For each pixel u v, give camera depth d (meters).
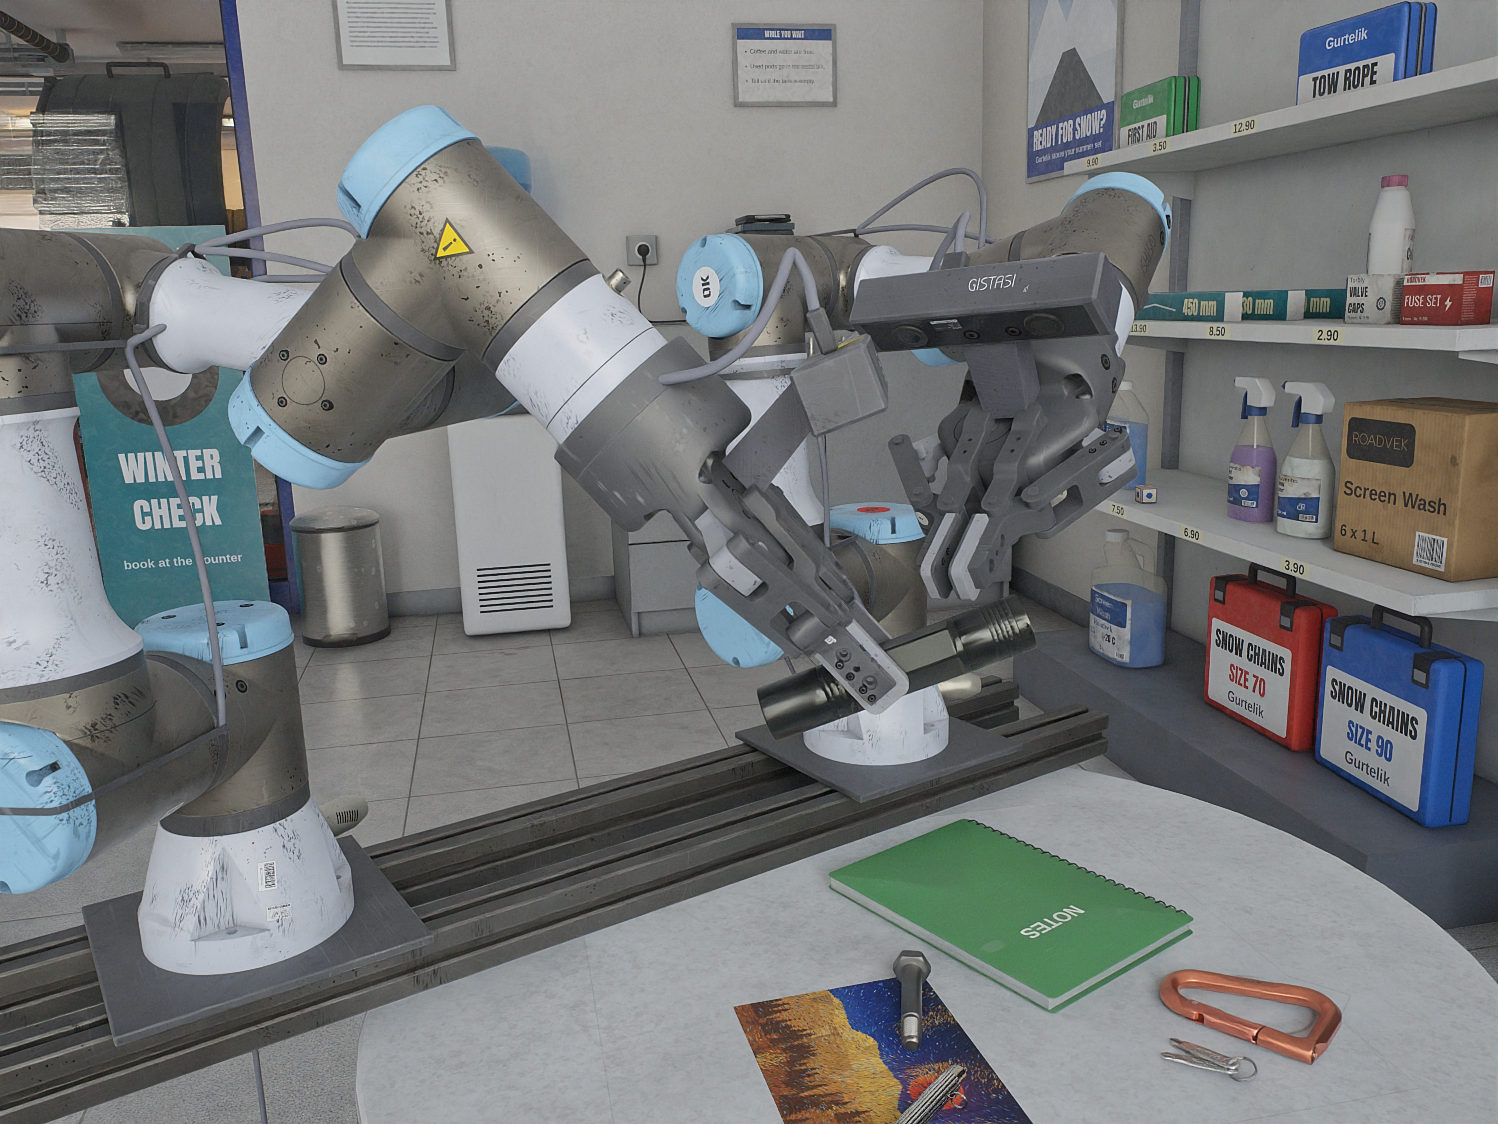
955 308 0.551
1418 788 1.787
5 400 0.564
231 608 0.748
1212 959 0.778
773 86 3.651
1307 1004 0.716
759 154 3.697
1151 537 3.008
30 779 0.570
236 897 0.721
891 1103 0.649
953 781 1.023
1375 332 1.712
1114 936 0.787
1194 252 2.693
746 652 0.901
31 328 0.572
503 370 0.486
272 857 0.727
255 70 3.363
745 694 2.916
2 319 0.557
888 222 3.824
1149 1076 0.665
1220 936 0.805
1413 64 1.786
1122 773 2.372
